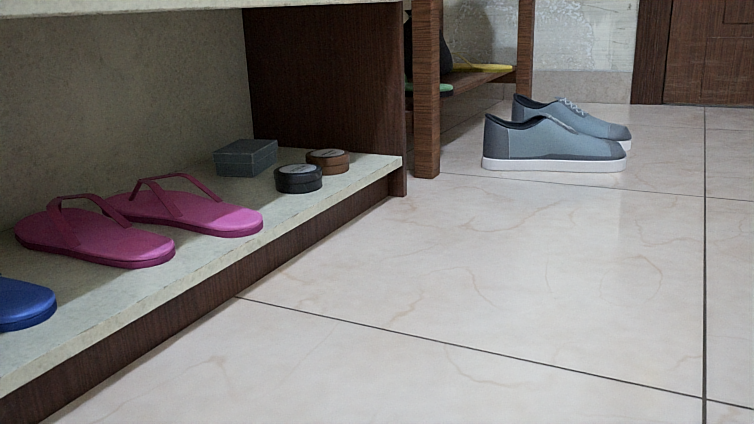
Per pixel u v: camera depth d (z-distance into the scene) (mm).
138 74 937
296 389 561
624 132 1346
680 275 755
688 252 820
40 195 815
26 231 728
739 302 684
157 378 585
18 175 784
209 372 592
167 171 1012
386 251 863
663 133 1514
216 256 670
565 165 1211
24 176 792
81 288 605
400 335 645
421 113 1167
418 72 1146
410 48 1537
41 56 794
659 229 904
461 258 830
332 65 1080
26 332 524
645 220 941
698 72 1823
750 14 1725
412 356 606
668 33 1830
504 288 740
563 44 1972
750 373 556
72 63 835
